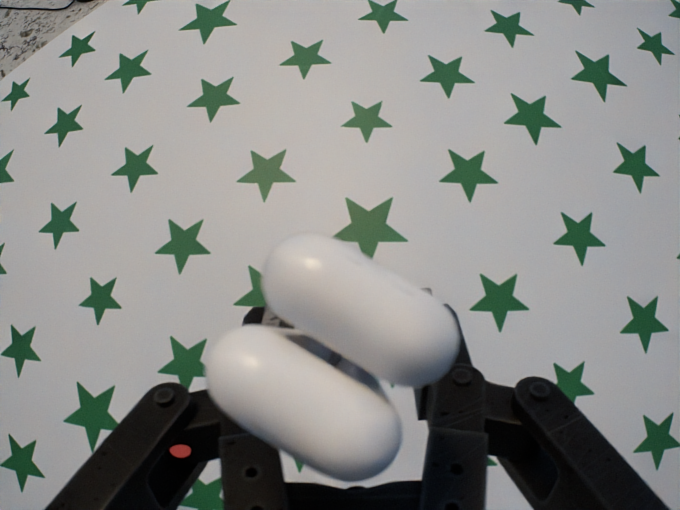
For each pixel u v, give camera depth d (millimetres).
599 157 400
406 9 452
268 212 409
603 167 397
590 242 382
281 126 428
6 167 446
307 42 450
